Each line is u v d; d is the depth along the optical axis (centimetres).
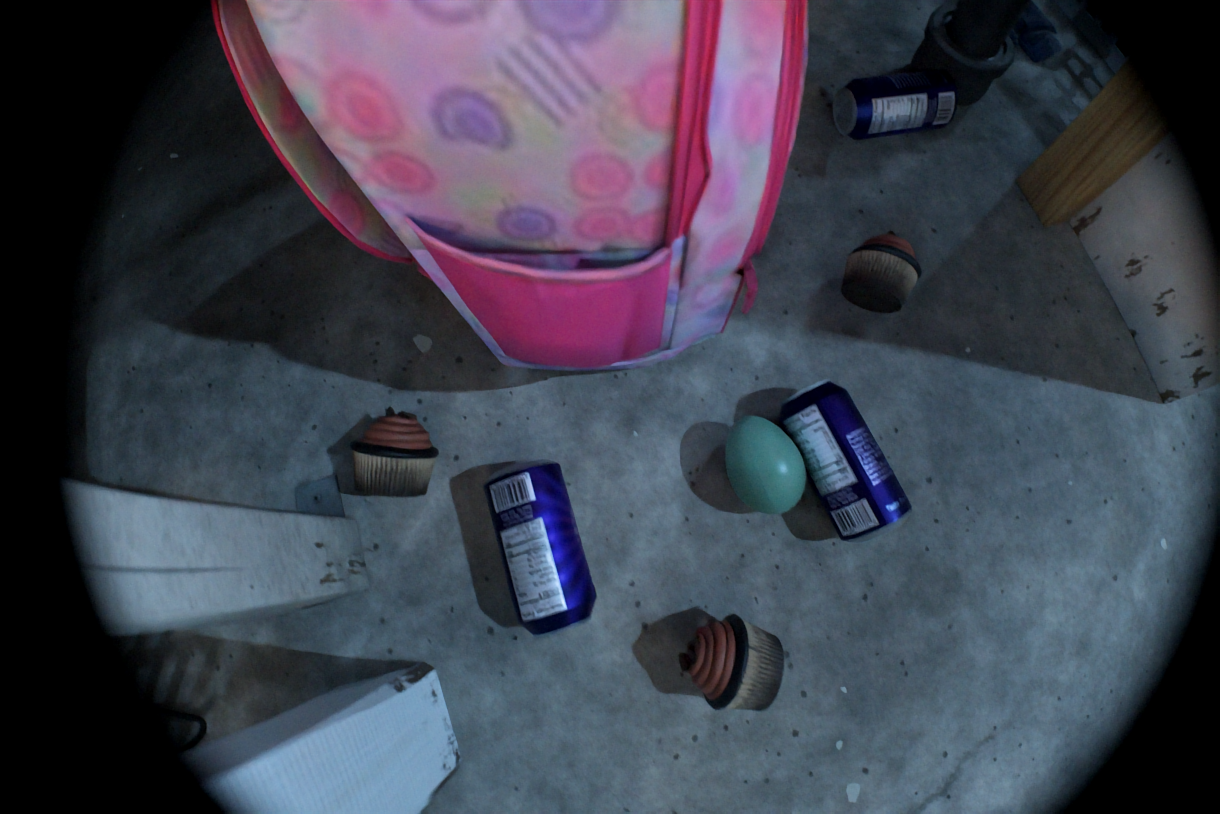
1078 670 38.4
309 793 20.2
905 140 52.4
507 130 16.6
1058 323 47.0
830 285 47.5
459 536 41.1
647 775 36.5
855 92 47.3
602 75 14.9
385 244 28.8
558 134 16.9
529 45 13.9
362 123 16.2
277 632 38.6
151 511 21.1
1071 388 45.2
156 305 46.3
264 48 18.8
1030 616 39.7
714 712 37.8
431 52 13.9
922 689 38.2
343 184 25.4
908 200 50.3
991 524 41.8
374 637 38.8
